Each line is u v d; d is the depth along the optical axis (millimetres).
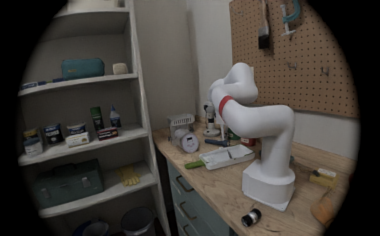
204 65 1166
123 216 1200
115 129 849
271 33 628
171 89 1281
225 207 433
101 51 981
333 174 441
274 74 670
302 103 587
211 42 1034
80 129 874
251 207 419
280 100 673
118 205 1269
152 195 1390
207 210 578
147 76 1167
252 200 445
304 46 523
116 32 964
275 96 691
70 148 744
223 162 636
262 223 362
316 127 573
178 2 1144
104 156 1137
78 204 798
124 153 1207
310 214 356
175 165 717
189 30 1236
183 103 1362
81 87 971
